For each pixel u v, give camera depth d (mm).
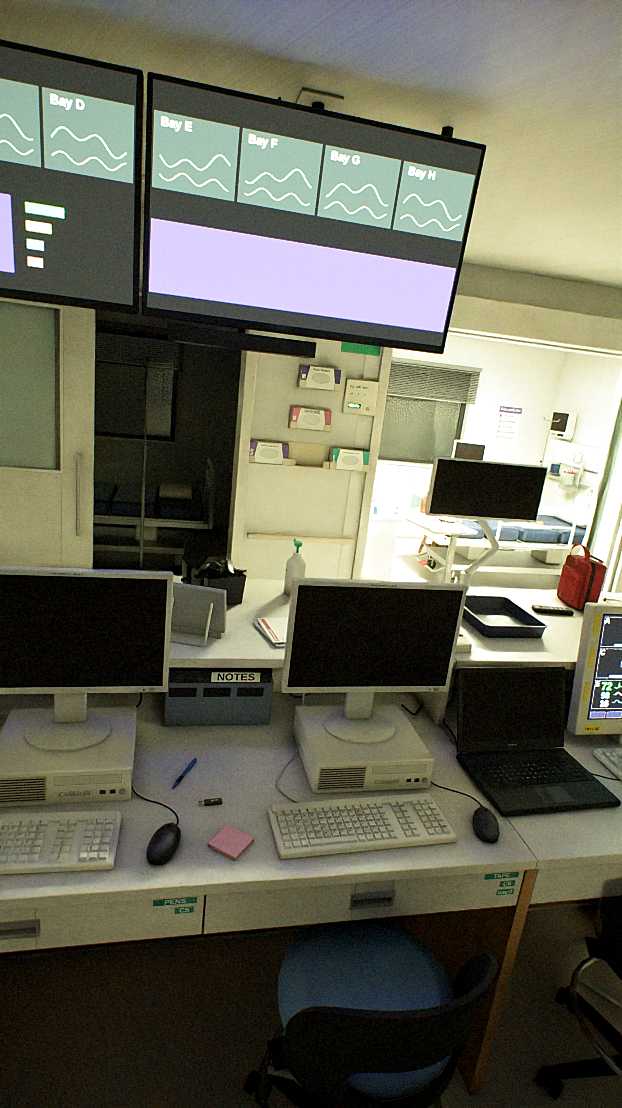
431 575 6495
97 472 7026
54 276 1653
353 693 1746
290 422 3596
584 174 2065
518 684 1872
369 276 1803
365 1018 1051
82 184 1581
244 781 1614
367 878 1361
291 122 1611
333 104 1736
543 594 2672
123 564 5732
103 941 1281
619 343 3793
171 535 5918
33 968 1890
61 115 1515
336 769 1586
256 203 1672
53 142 1534
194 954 1994
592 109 1618
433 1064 1121
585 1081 1747
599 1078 1759
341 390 3681
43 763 1452
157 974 1915
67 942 1264
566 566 2572
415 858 1414
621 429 4418
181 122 1566
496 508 2417
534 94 1575
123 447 7003
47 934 1248
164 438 7147
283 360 3562
